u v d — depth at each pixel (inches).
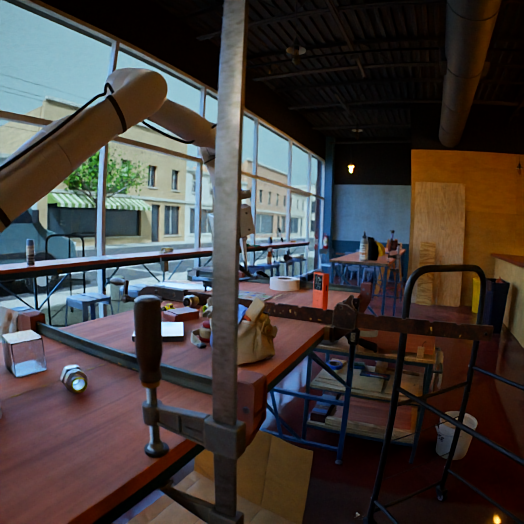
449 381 118.83
